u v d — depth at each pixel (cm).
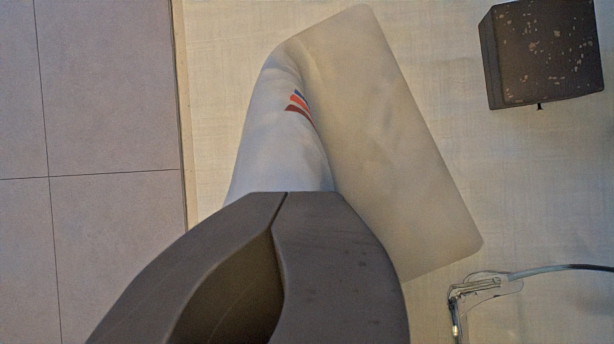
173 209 126.6
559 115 29.3
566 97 25.8
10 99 133.6
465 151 30.3
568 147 29.3
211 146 33.4
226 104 33.0
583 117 29.1
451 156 30.5
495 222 30.2
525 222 29.9
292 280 9.9
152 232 128.0
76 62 129.6
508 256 30.2
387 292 9.3
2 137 134.6
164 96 125.6
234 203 13.8
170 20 33.6
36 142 132.9
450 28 30.2
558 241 29.6
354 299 9.2
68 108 130.7
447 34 30.3
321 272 10.0
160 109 126.0
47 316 134.7
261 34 32.4
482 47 29.3
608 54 28.7
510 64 25.9
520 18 25.7
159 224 127.5
